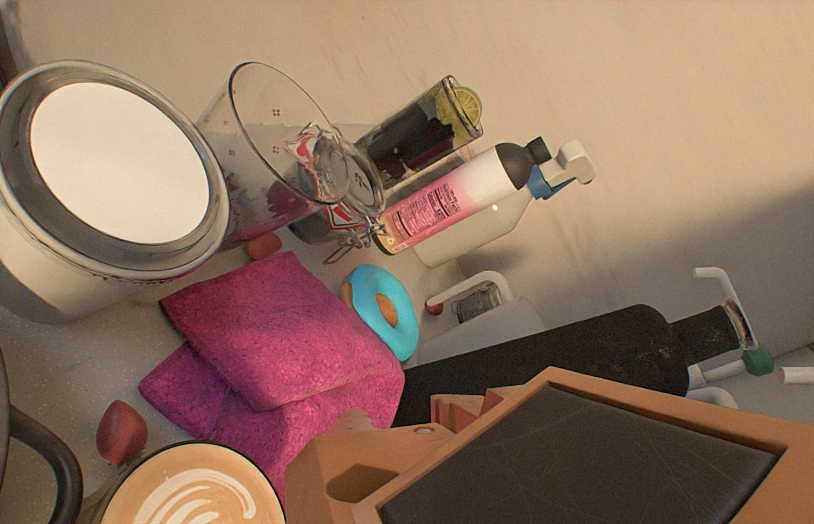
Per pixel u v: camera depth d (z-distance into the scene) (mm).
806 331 566
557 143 611
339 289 389
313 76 700
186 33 752
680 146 557
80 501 121
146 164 159
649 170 581
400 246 480
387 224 470
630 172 590
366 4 635
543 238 660
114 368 199
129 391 200
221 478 146
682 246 596
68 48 864
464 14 596
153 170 161
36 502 146
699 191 566
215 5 716
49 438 122
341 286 376
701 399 476
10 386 156
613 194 607
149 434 200
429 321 521
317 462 71
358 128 582
